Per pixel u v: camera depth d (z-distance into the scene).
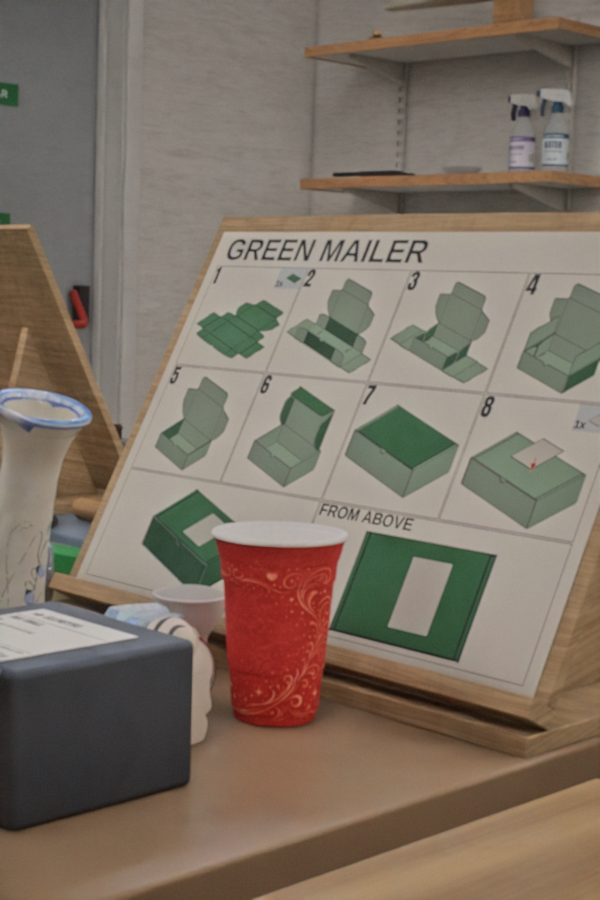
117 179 4.374
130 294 4.409
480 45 4.204
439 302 1.039
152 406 1.187
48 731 0.711
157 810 0.740
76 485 1.716
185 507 1.111
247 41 4.646
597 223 0.980
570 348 0.949
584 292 0.962
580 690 0.943
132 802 0.750
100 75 4.390
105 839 0.700
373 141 4.700
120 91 4.345
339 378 1.068
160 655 0.754
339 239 1.133
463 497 0.951
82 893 0.638
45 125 4.295
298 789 0.778
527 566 0.898
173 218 4.510
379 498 0.995
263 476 1.073
